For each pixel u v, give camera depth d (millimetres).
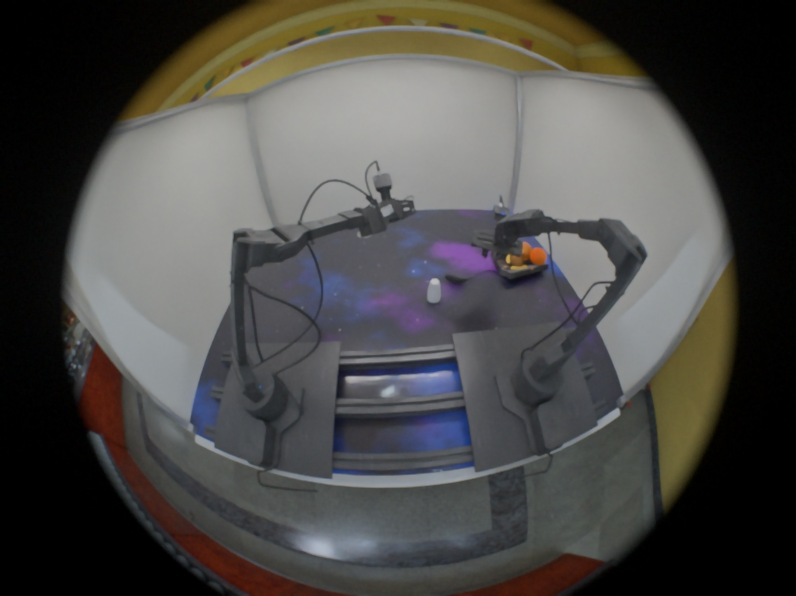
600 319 287
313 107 813
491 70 633
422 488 932
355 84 743
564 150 636
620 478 534
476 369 570
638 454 574
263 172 1038
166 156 284
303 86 694
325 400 531
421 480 426
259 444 390
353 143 1007
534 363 443
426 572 491
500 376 539
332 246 1092
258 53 561
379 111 881
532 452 393
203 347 658
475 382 545
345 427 525
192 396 531
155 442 731
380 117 908
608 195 479
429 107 869
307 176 1115
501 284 848
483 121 908
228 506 659
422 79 736
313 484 936
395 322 752
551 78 397
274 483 902
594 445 867
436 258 974
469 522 746
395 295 835
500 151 1035
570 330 627
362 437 507
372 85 758
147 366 324
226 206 794
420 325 739
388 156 1078
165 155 274
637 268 181
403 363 618
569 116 478
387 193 595
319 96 767
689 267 140
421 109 879
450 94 801
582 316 709
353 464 425
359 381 616
